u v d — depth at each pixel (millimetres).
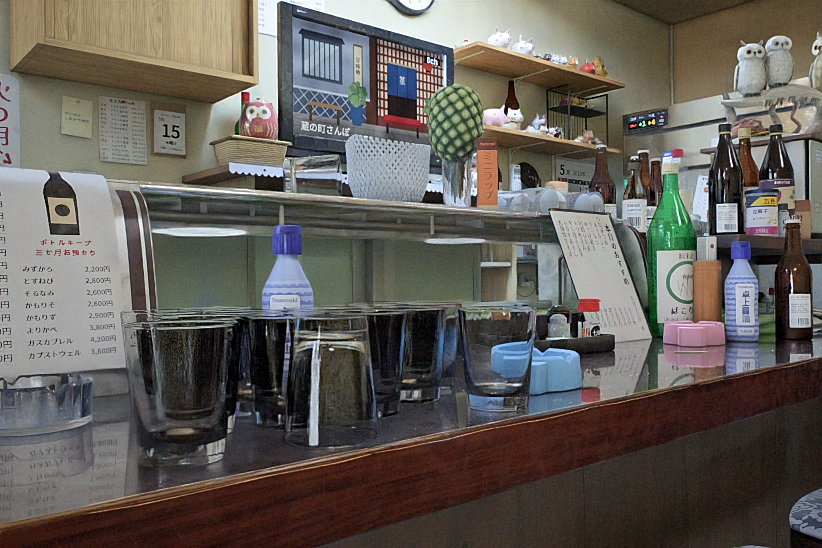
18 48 2012
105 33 1966
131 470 533
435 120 1627
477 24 3379
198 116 2476
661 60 4439
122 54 1988
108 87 2281
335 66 2525
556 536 1089
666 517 1294
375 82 2640
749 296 1480
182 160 2438
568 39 3831
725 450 1441
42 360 824
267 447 601
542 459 735
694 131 3406
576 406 776
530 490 1050
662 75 4445
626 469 1212
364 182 1378
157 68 2083
